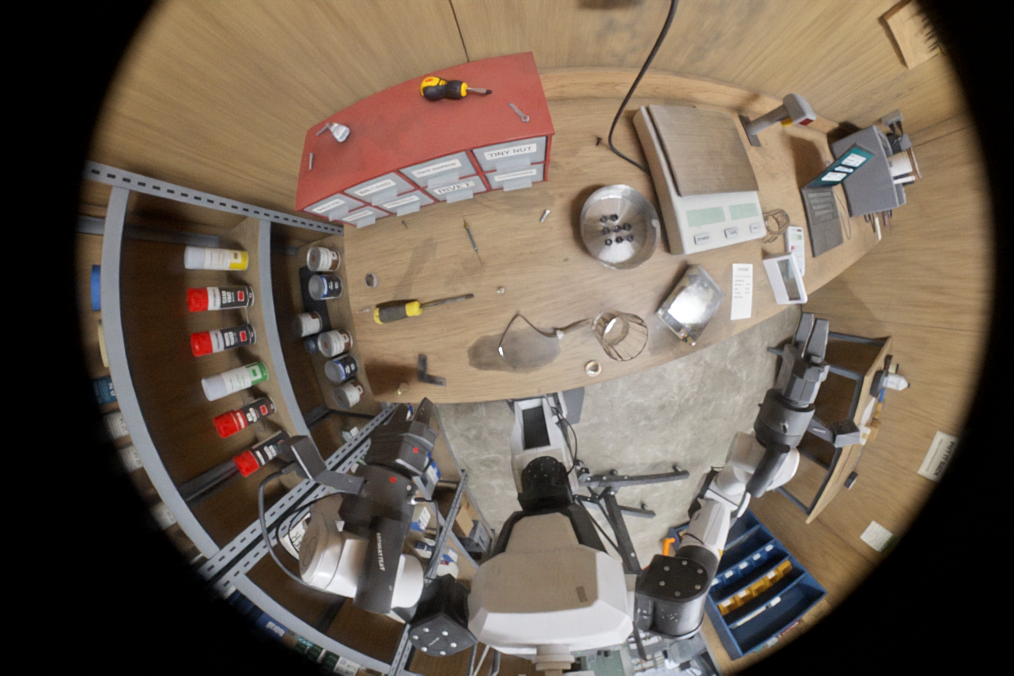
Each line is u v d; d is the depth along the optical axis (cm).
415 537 68.0
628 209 38.6
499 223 39.7
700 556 12.5
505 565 17.2
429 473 100.6
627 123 41.0
